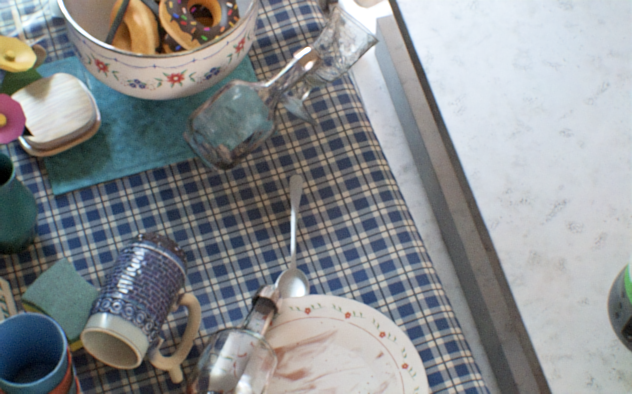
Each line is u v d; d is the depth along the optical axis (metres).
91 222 1.785
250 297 1.729
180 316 1.716
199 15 1.821
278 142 1.846
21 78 1.569
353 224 1.778
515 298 1.859
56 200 1.802
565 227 1.915
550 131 1.996
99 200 1.802
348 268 1.748
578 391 1.790
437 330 1.698
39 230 1.779
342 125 1.853
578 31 2.088
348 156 1.828
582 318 1.843
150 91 1.768
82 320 1.655
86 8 1.875
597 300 1.857
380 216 1.781
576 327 1.837
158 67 1.730
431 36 2.084
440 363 1.676
